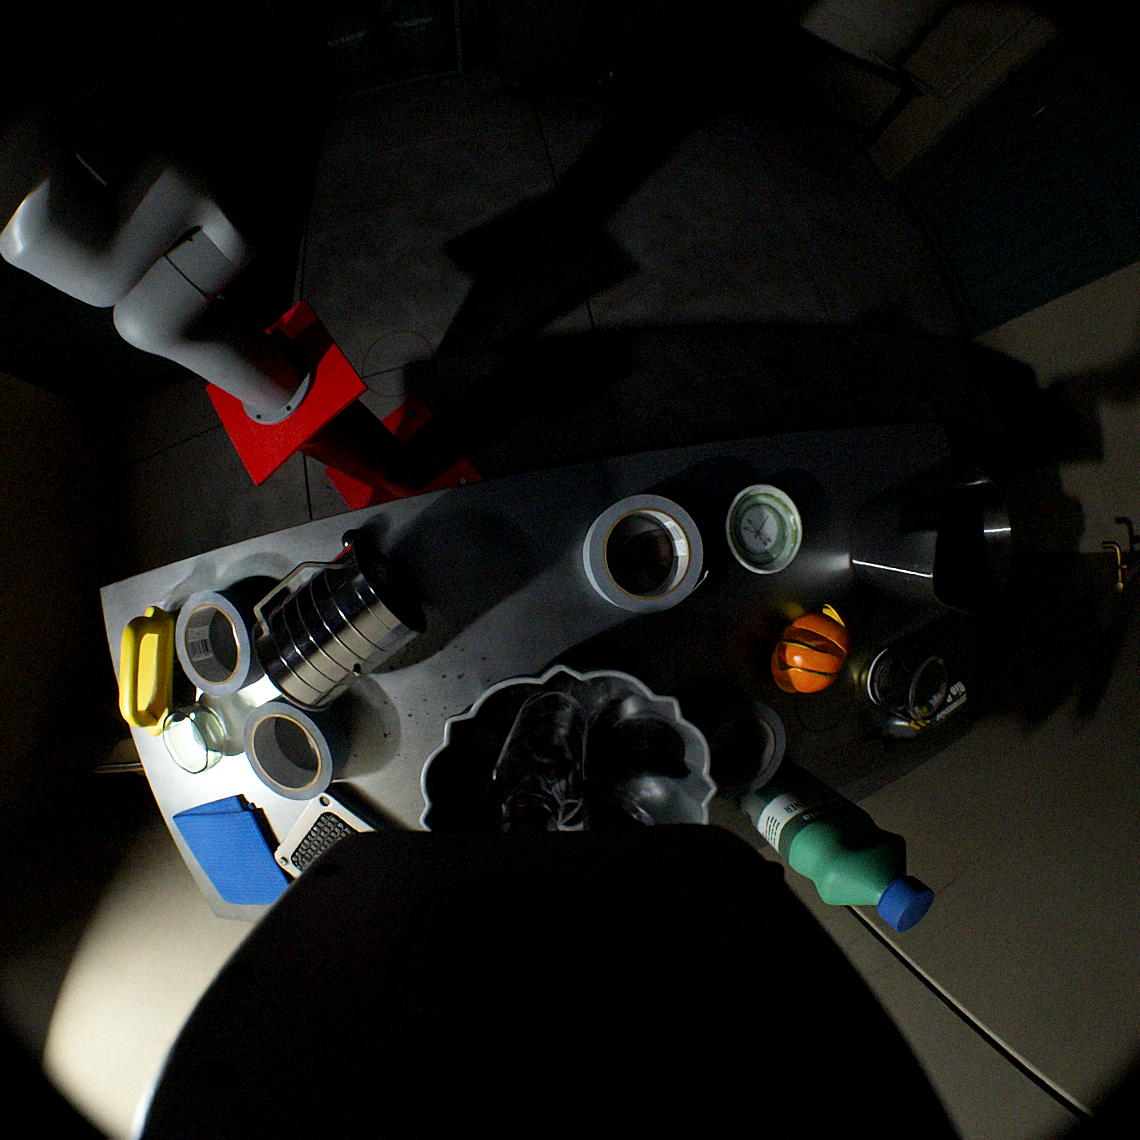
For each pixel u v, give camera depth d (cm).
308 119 112.1
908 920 21.1
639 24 100.6
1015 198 91.5
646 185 133.5
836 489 47.8
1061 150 50.7
